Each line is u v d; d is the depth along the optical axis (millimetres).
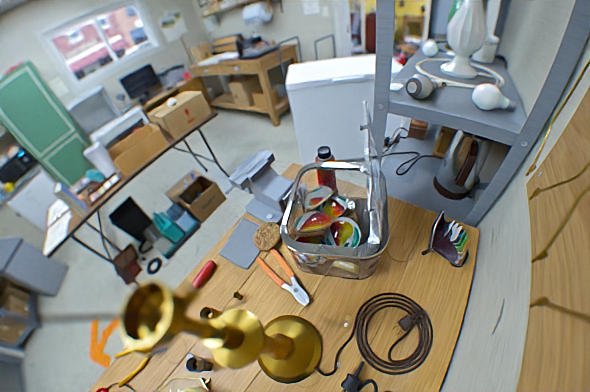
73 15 1555
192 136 3060
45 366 984
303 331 371
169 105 1288
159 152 1275
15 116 1268
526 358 126
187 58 3090
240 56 2335
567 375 76
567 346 90
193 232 1735
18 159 1424
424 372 296
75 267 1686
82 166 2048
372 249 348
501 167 363
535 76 329
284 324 385
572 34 154
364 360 334
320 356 347
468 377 230
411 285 411
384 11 307
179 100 1370
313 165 519
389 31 329
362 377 314
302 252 369
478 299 334
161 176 2476
